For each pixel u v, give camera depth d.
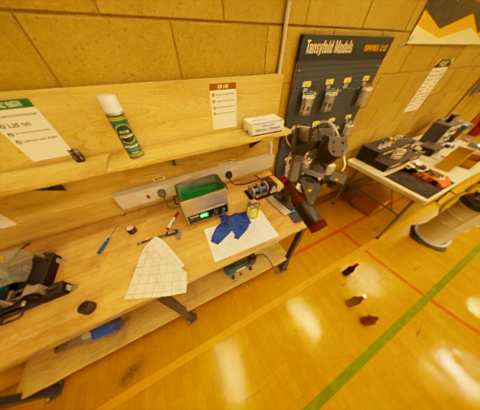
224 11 0.629
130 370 1.108
